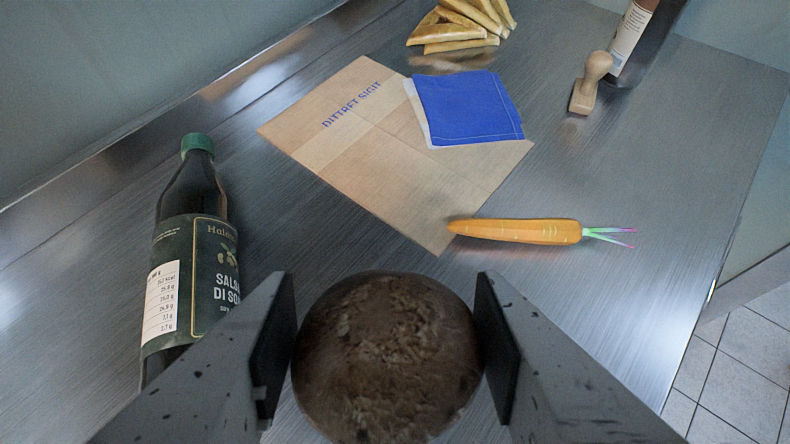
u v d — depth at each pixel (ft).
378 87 1.865
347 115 1.759
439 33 1.966
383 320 0.304
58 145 1.390
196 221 1.182
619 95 1.846
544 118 1.762
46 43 1.217
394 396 0.282
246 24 1.715
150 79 1.519
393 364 0.285
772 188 2.444
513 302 0.308
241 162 1.625
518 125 1.704
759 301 4.306
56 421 1.100
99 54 1.343
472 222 1.346
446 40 1.983
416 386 0.282
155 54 1.485
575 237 1.339
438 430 0.289
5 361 1.190
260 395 0.258
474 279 1.332
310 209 1.494
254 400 0.265
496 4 2.078
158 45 1.477
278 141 1.673
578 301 1.288
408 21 2.195
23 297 1.303
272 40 1.764
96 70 1.361
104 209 1.498
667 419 3.673
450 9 2.070
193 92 1.572
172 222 1.170
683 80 1.904
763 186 2.469
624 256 1.378
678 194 1.526
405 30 2.147
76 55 1.293
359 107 1.788
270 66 1.795
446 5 2.024
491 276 0.344
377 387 0.282
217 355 0.250
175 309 1.017
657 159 1.626
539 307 1.277
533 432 0.240
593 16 2.216
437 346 0.292
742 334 4.107
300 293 1.307
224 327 0.276
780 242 2.631
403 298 0.315
